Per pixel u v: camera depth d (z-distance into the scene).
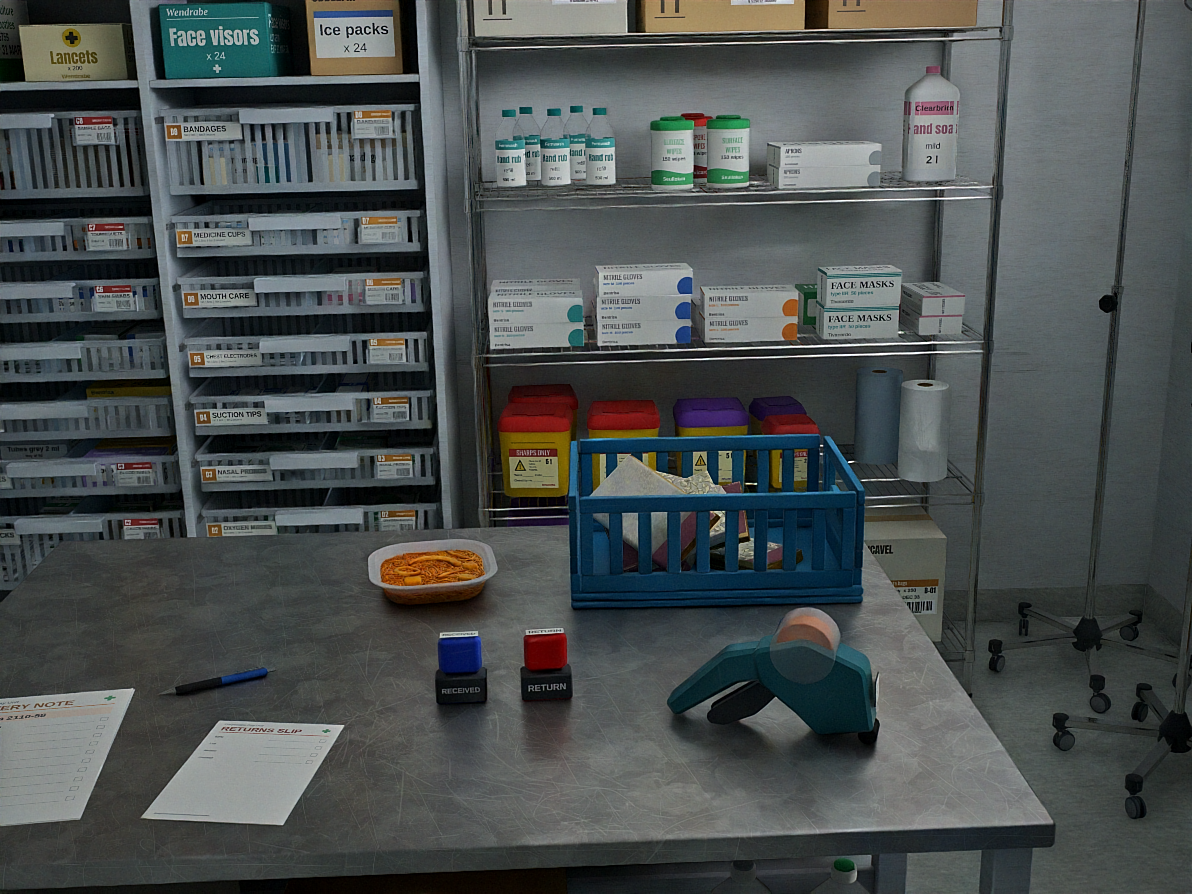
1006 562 4.114
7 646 1.777
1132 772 3.085
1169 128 3.776
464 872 1.768
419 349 3.642
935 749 1.465
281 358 3.422
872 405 3.715
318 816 1.360
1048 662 3.860
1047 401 3.979
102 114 3.618
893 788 1.389
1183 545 3.912
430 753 1.479
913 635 1.753
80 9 3.544
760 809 1.355
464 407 3.913
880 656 1.694
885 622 1.795
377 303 3.346
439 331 3.362
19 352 3.316
